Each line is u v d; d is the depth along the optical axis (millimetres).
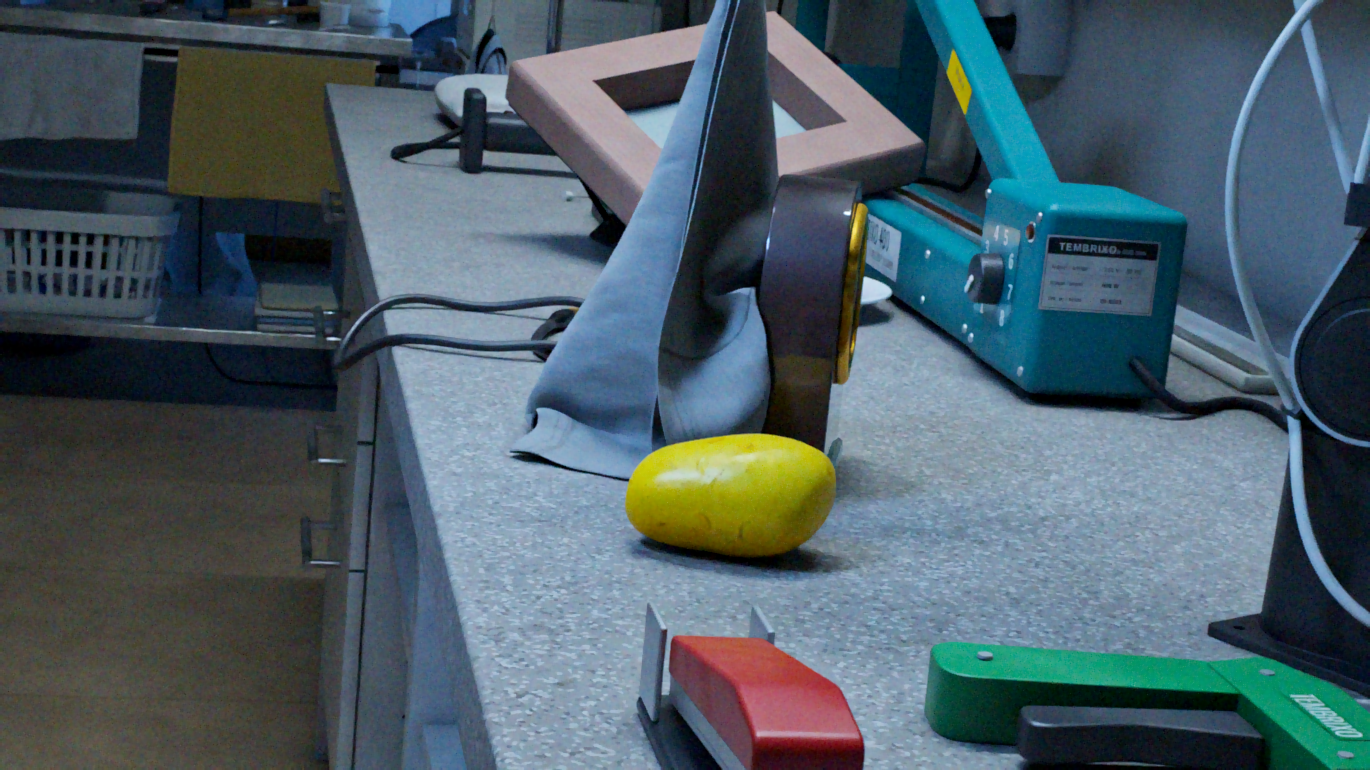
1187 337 1610
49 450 4567
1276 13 1841
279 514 4273
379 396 2452
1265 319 1759
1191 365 1537
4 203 4997
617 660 840
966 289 1421
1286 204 1806
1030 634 917
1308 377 886
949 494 1129
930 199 1755
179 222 4854
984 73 1591
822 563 989
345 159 2200
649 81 1780
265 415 5021
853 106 1784
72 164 5172
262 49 4665
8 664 3370
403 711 2527
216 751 3118
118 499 4271
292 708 3302
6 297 4749
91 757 3057
